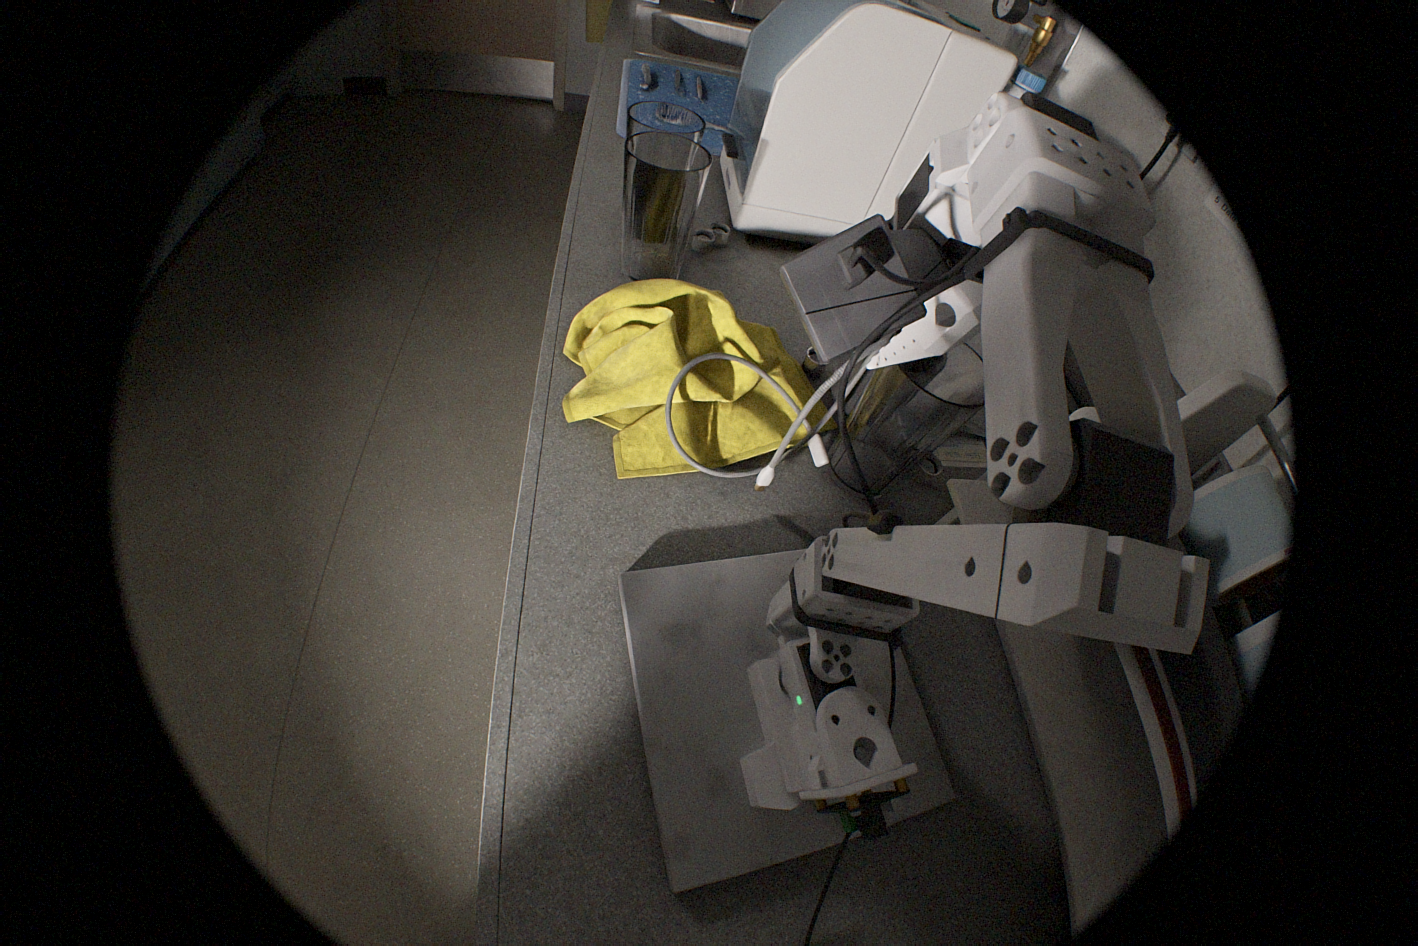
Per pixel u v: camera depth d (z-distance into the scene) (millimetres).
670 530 374
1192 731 249
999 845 295
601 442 405
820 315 191
